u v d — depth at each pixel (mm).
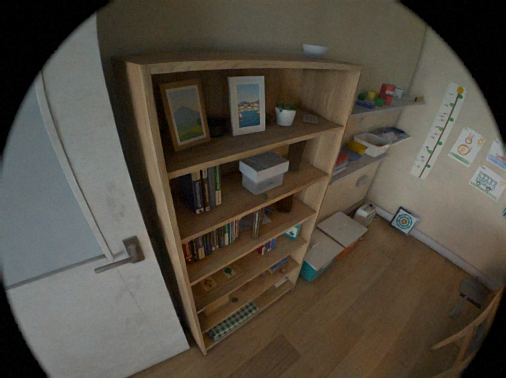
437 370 1297
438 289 1817
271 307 1632
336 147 995
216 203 829
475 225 1803
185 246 846
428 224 2166
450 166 1825
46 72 341
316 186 1171
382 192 2454
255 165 930
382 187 2433
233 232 994
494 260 1724
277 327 1522
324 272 1903
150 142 486
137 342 1031
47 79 351
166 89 543
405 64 1577
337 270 1928
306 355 1390
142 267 771
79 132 445
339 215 2149
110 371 1067
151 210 805
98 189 540
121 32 523
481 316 1066
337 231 1974
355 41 1100
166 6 549
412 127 1965
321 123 922
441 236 2096
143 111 448
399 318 1606
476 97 1435
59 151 440
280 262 1477
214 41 695
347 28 1012
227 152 646
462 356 979
